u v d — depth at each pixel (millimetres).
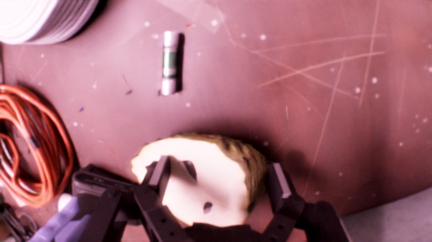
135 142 216
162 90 180
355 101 173
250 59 175
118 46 186
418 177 185
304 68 171
